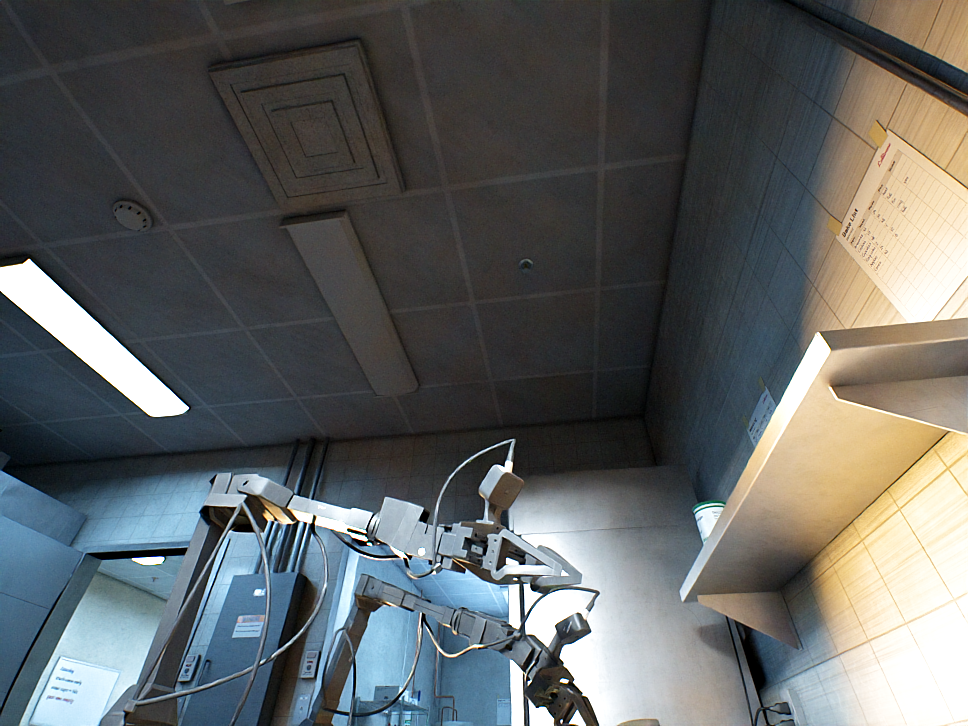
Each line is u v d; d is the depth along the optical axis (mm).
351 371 2675
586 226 1970
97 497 3191
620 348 2535
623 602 1660
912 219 742
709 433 1793
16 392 2813
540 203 1891
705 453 1862
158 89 1567
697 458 1971
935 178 692
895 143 760
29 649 2549
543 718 1473
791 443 737
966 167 642
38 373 2680
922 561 792
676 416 2233
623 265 2122
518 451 2962
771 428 745
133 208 1870
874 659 943
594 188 1842
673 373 2214
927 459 761
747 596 1343
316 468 3093
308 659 2313
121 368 2557
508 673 6361
